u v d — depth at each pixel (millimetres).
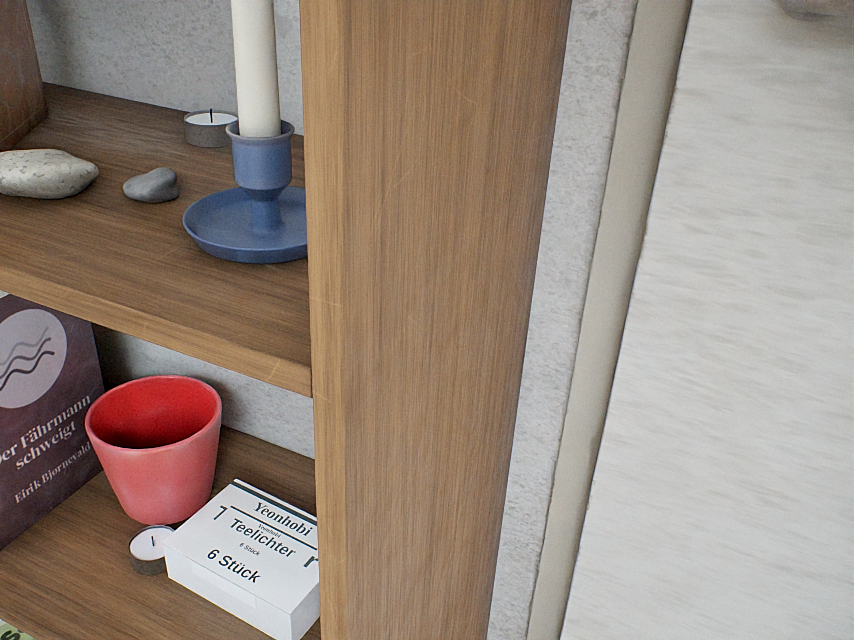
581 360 571
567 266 555
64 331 641
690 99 438
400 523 433
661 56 454
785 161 431
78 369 666
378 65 276
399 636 490
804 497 519
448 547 543
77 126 583
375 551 407
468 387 485
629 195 499
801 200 437
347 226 286
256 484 720
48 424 651
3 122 524
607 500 593
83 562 634
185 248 417
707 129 442
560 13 456
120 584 617
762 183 442
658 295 500
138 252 411
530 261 543
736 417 514
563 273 559
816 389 482
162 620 590
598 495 594
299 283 389
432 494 474
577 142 511
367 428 354
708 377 510
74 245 414
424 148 330
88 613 592
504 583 732
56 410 655
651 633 634
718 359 501
